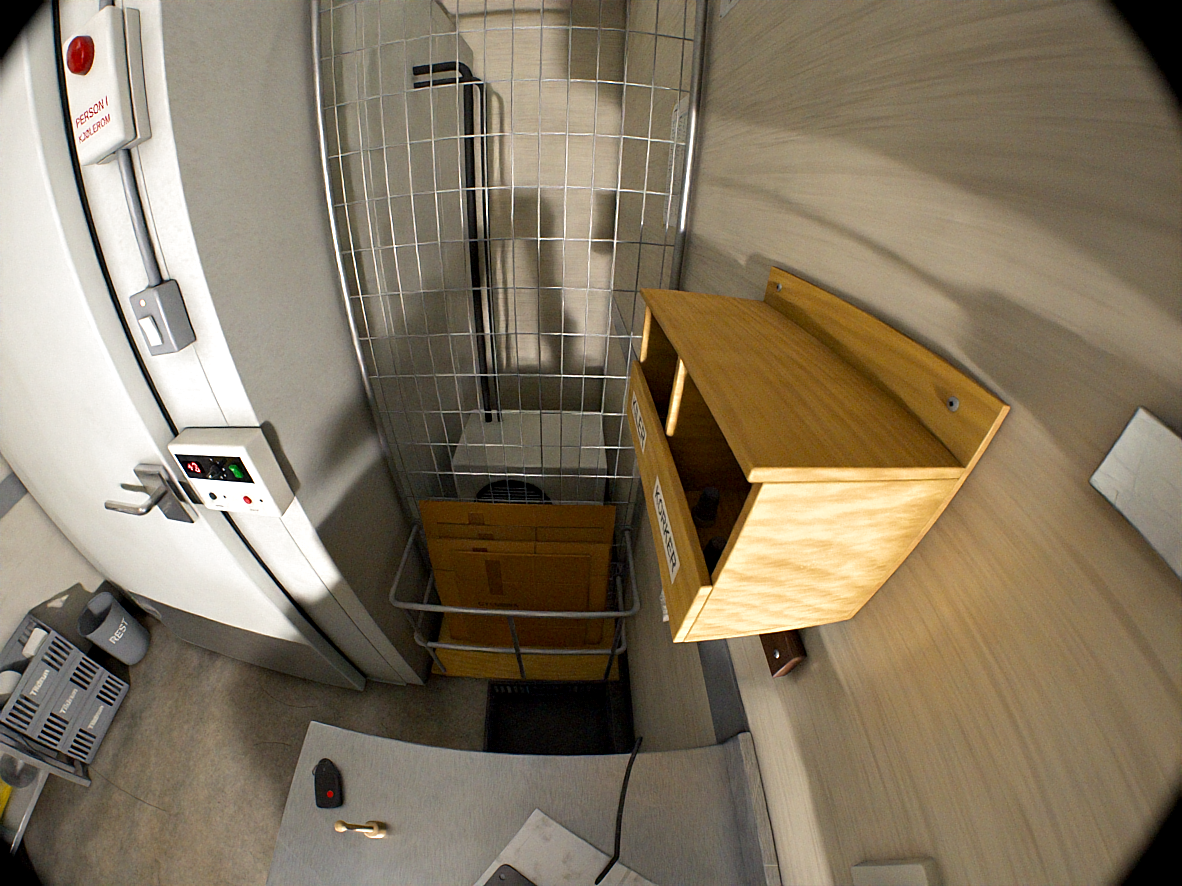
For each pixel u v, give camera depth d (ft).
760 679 1.227
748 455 0.499
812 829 0.714
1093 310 0.245
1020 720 0.301
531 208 5.944
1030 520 0.369
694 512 1.054
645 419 1.191
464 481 4.690
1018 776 0.263
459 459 4.591
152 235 0.979
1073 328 0.283
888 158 0.601
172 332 1.156
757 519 0.537
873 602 0.737
